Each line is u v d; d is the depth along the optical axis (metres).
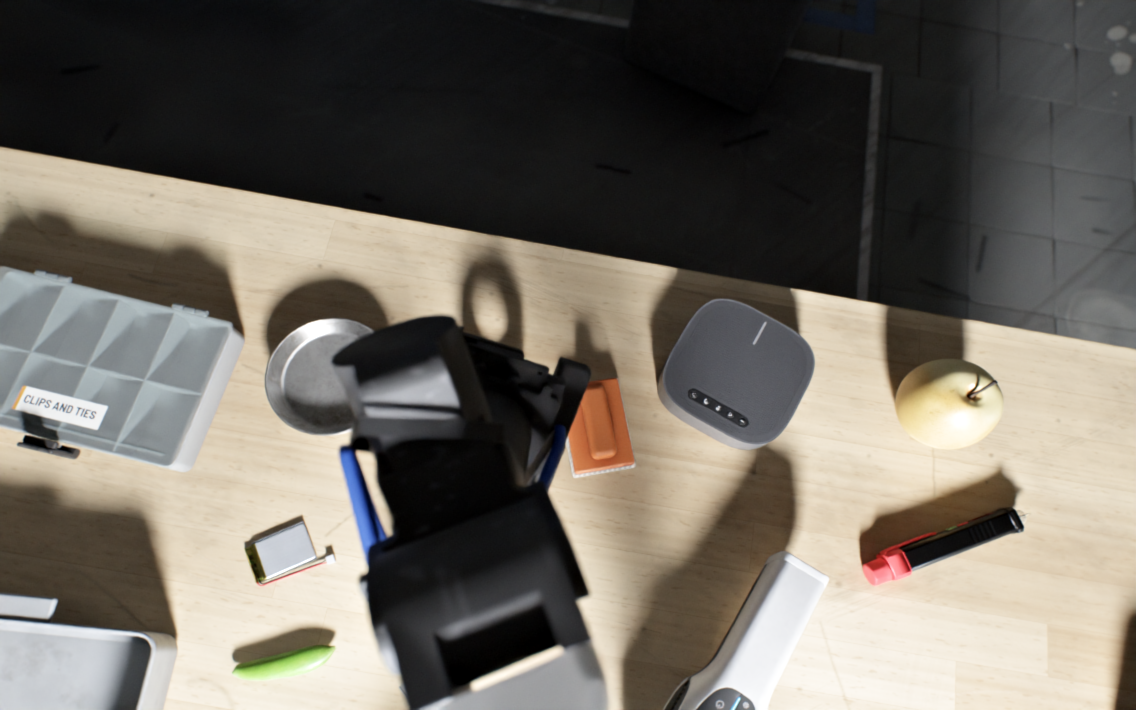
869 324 0.686
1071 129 1.805
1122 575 0.631
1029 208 1.732
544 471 0.412
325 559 0.597
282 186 1.634
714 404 0.622
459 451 0.301
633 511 0.623
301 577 0.592
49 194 0.676
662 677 0.586
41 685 0.555
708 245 1.654
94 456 0.610
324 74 1.725
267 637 0.577
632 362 0.662
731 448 0.644
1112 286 1.684
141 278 0.658
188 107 1.678
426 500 0.304
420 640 0.253
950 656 0.603
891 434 0.656
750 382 0.630
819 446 0.649
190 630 0.576
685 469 0.636
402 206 1.637
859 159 1.744
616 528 0.618
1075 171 1.770
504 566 0.264
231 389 0.633
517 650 0.265
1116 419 0.673
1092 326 1.651
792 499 0.634
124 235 0.669
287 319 0.654
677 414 0.640
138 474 0.608
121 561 0.587
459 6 1.804
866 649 0.601
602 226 1.652
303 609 0.585
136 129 1.654
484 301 0.670
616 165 1.700
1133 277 1.694
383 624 0.266
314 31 1.758
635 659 0.589
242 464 0.615
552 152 1.700
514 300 0.672
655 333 0.671
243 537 0.598
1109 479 0.656
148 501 0.602
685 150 1.723
